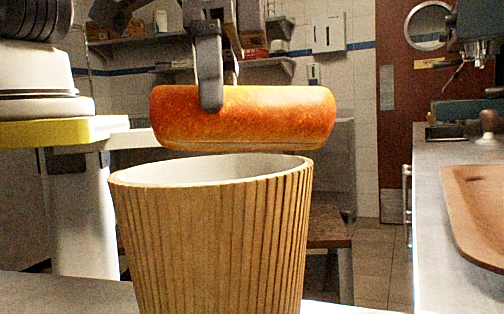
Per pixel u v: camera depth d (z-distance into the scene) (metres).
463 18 1.325
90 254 0.652
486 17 1.304
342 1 3.479
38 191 2.739
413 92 3.163
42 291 0.349
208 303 0.175
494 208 0.495
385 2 3.151
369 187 3.601
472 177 0.656
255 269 0.176
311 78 3.564
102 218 0.660
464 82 3.038
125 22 0.372
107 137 0.564
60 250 0.646
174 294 0.177
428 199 0.566
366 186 3.609
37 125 0.467
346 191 3.311
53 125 0.469
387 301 2.132
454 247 0.386
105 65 4.389
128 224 0.182
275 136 0.312
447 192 0.505
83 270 0.653
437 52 3.073
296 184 0.184
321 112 0.314
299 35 3.642
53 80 0.548
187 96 0.307
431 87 3.116
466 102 1.352
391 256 2.716
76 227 0.644
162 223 0.170
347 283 1.769
